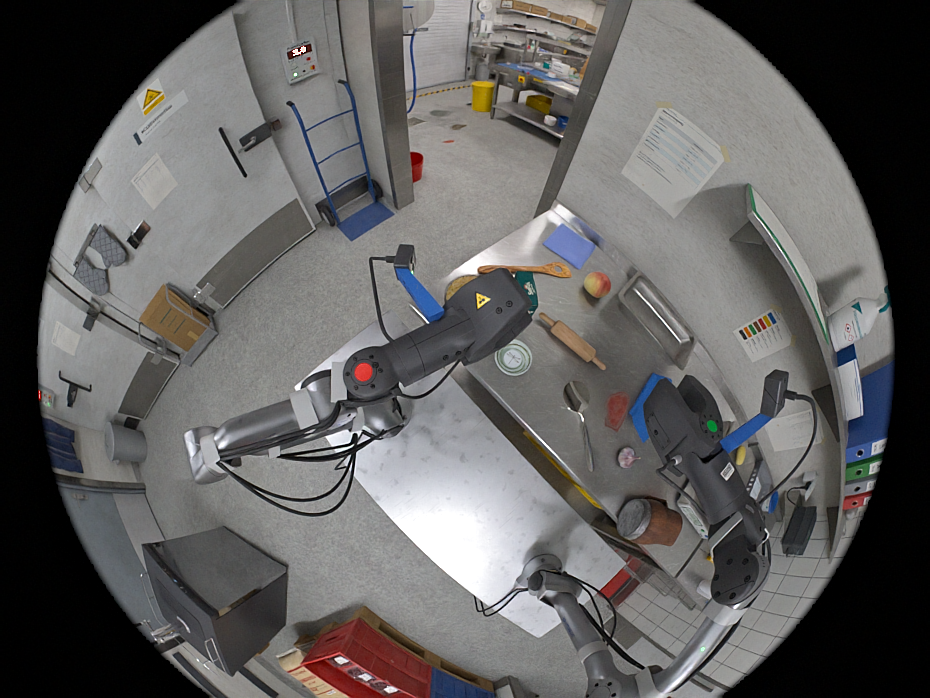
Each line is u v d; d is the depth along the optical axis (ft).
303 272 5.728
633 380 2.370
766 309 1.454
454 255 6.042
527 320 1.359
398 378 1.130
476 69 9.754
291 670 1.608
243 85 1.583
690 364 2.477
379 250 5.987
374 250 5.982
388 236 6.125
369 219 6.252
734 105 0.526
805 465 1.274
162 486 3.635
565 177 2.540
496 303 1.091
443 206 6.519
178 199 2.325
